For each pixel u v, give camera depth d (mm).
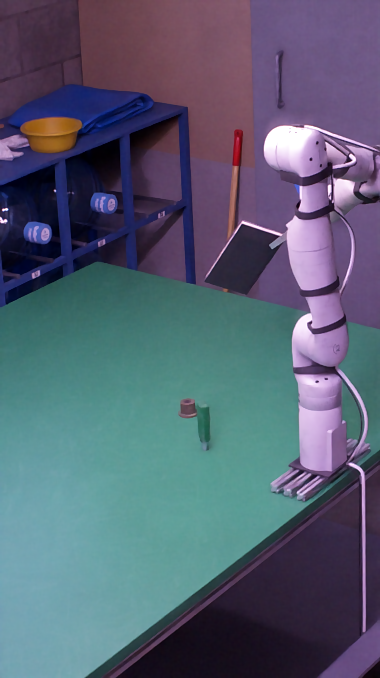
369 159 3233
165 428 3570
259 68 4744
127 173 4992
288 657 3806
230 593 4065
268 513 3223
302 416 3303
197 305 4231
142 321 4132
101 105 5026
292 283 5005
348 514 4890
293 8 4639
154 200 5284
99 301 4257
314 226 3082
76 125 4792
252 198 5205
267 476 3366
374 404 3684
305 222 3075
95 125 4927
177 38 5128
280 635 3892
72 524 3178
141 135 5355
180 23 5099
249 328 4090
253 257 3552
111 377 3817
